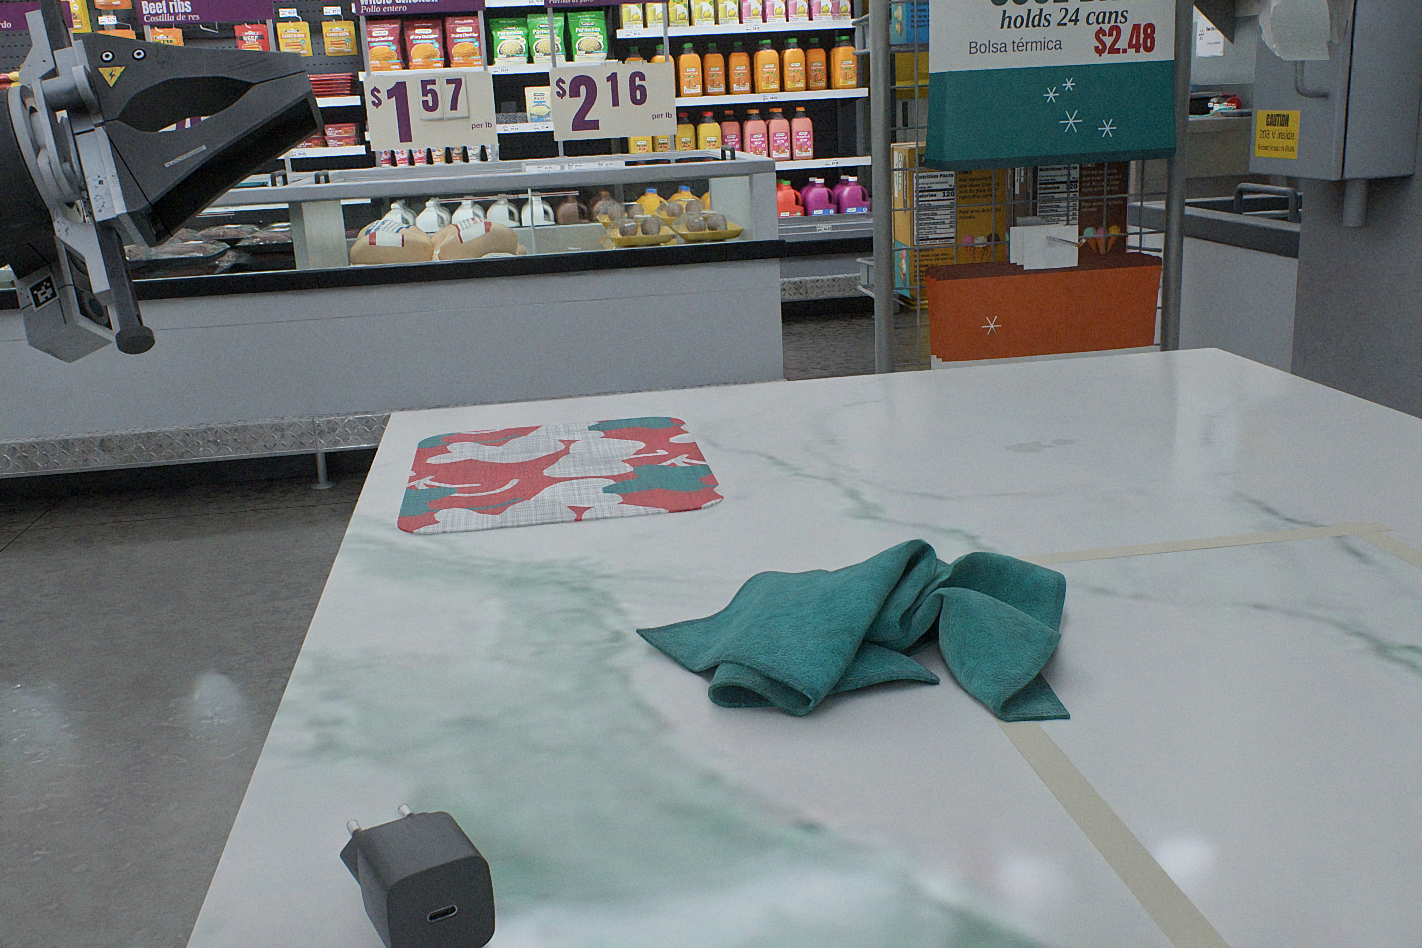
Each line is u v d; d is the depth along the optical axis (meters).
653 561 0.735
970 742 0.516
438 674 0.603
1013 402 1.055
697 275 4.068
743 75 6.585
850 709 0.549
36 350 3.858
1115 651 0.591
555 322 4.045
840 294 6.330
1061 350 1.721
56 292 0.556
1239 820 0.453
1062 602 0.622
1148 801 0.468
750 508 0.820
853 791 0.485
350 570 0.746
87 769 2.312
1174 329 1.805
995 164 1.628
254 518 3.710
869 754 0.511
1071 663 0.581
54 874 1.992
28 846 2.073
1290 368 1.686
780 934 0.405
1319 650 0.581
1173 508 0.780
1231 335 1.823
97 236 0.509
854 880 0.430
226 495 3.950
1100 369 1.157
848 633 0.560
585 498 0.853
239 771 2.277
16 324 3.832
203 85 0.532
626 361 4.106
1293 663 0.570
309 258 3.922
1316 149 1.360
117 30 6.241
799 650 0.556
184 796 2.202
